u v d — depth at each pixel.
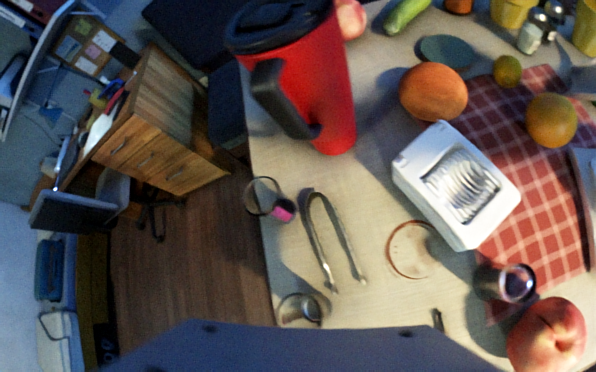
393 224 0.267
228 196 1.353
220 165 1.270
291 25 0.122
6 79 0.532
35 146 1.209
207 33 0.851
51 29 0.449
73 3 0.471
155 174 1.171
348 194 0.300
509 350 0.148
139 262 1.627
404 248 0.256
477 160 0.191
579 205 0.151
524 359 0.125
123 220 1.866
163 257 1.504
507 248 0.198
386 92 0.303
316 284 0.294
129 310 1.591
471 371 0.053
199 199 1.456
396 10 0.278
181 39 0.848
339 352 0.083
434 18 0.284
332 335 0.102
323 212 0.310
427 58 0.270
